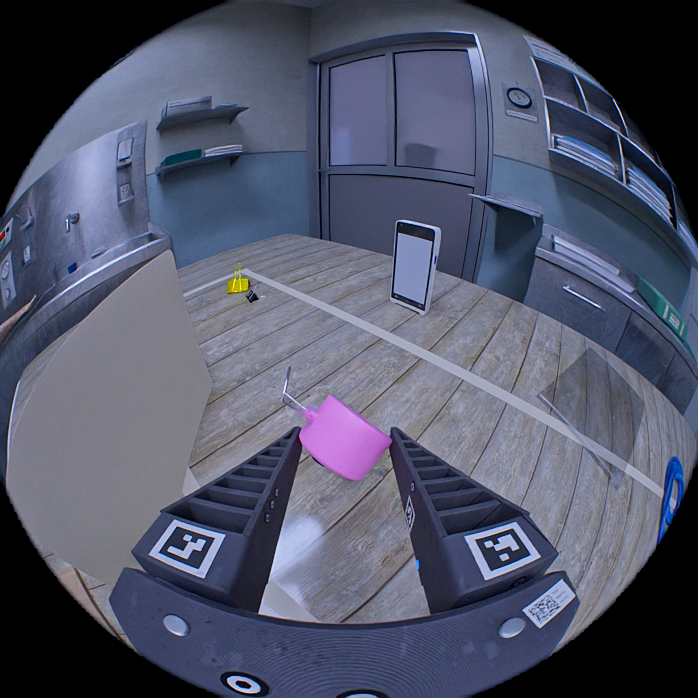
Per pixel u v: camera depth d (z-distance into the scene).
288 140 1.351
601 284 0.475
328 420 0.130
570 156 0.420
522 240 0.952
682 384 0.220
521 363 0.373
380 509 0.212
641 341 0.407
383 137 1.235
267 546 0.069
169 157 0.781
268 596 0.137
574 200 0.655
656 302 0.332
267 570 0.064
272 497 0.083
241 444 0.266
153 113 0.608
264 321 0.468
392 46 0.695
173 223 1.118
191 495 0.070
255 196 1.425
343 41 0.729
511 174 0.817
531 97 0.459
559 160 0.532
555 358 0.381
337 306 0.510
